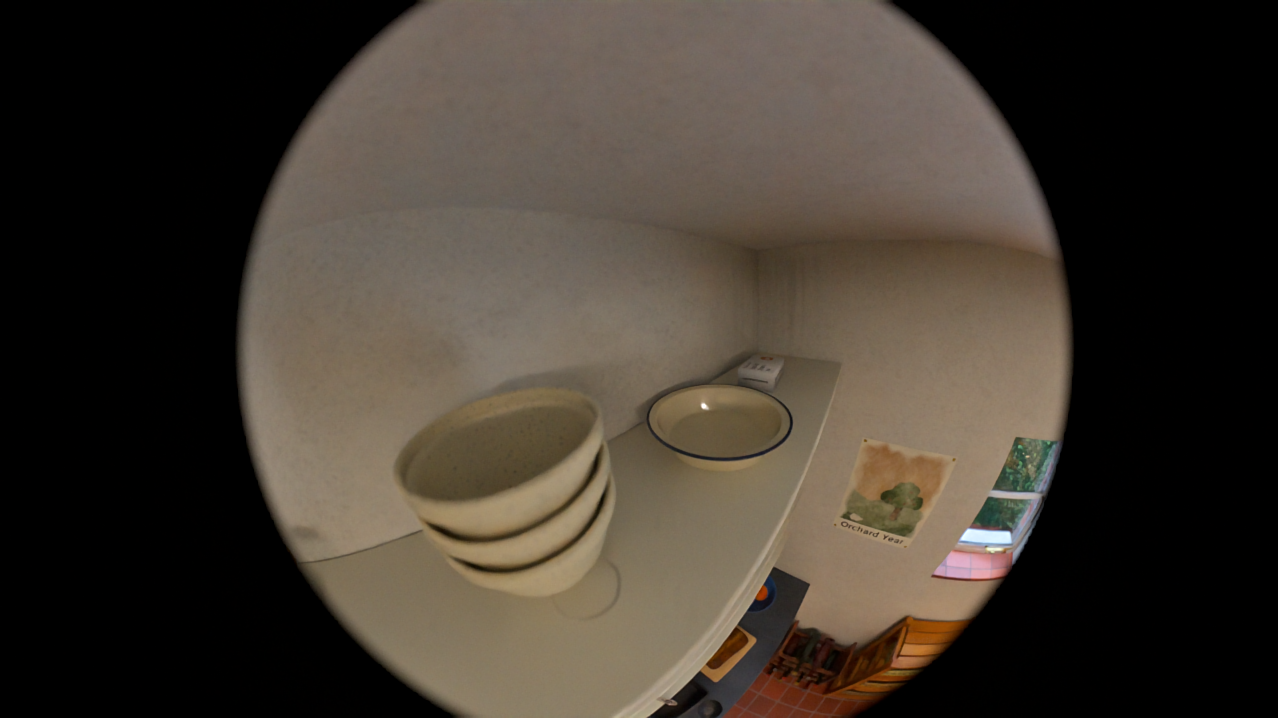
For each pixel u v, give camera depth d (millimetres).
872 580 612
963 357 403
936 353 463
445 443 168
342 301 142
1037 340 194
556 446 229
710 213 371
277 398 78
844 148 151
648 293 446
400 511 185
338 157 59
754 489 275
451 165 138
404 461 118
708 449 366
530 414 230
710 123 142
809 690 516
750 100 113
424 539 187
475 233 236
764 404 414
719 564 187
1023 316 234
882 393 594
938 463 466
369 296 164
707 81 99
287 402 90
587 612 146
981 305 343
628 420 444
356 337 158
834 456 732
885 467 600
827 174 208
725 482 294
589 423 193
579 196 261
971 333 377
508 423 222
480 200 215
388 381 186
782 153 178
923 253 442
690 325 551
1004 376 301
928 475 489
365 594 80
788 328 781
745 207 341
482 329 258
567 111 117
